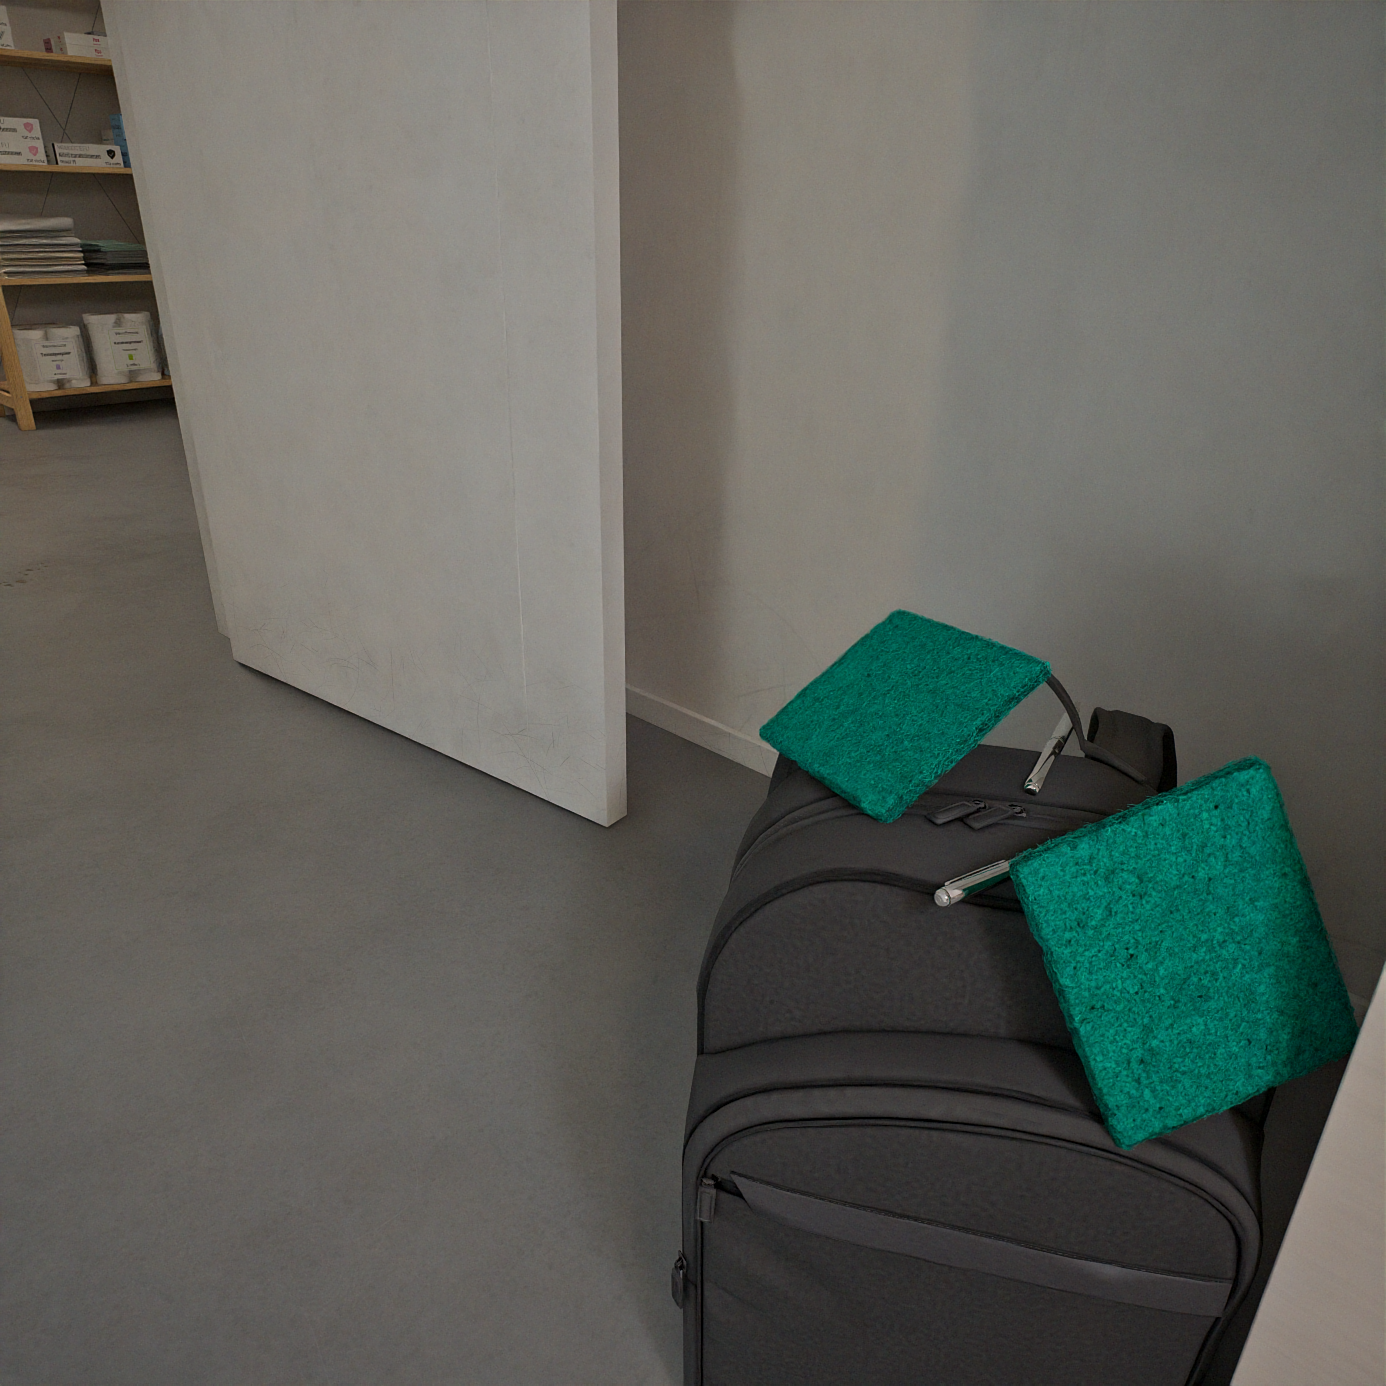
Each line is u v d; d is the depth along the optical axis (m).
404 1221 0.828
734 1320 0.607
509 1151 0.891
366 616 1.522
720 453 1.381
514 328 1.159
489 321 1.179
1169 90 0.903
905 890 0.514
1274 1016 0.480
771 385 1.290
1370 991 1.011
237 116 1.330
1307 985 0.479
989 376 1.092
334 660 1.615
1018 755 0.611
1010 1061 0.513
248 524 1.639
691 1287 0.617
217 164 1.388
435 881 1.243
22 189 3.666
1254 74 0.858
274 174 1.323
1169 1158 0.487
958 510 1.164
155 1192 0.849
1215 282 0.922
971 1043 0.524
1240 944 0.475
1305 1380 0.500
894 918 0.517
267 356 1.461
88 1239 0.810
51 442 3.415
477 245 1.152
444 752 1.514
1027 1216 0.508
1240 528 0.968
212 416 1.599
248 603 1.720
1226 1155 0.499
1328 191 0.847
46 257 3.511
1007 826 0.541
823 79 1.122
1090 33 0.932
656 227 1.342
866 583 1.280
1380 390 0.863
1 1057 0.979
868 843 0.532
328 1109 0.929
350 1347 0.737
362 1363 0.727
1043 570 1.115
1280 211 0.874
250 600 1.713
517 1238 0.816
